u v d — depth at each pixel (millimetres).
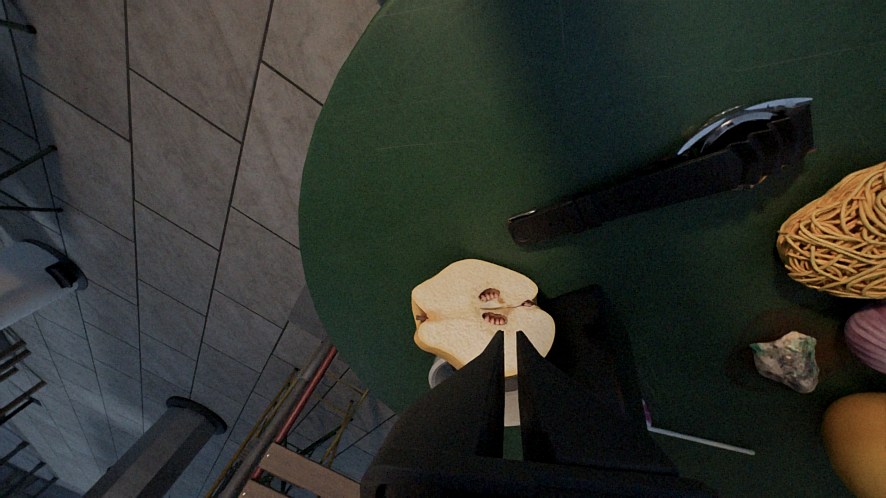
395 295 282
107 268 1702
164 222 1385
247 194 1189
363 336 327
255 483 627
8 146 1337
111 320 2042
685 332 234
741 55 143
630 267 215
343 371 1749
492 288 218
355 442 2259
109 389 2817
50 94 1134
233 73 939
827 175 161
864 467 194
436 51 169
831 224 156
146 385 2556
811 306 201
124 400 2898
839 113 147
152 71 995
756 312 212
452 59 170
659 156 173
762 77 146
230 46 897
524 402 98
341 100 196
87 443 4301
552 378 87
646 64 153
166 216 1363
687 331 233
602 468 55
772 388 245
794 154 144
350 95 193
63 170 1344
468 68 170
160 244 1479
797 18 133
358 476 2635
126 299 1846
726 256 196
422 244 244
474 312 202
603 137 174
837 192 155
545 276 234
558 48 157
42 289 1667
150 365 2310
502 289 219
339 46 833
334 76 878
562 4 147
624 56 153
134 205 1370
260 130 1024
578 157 183
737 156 144
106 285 1807
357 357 351
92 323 2133
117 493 2056
